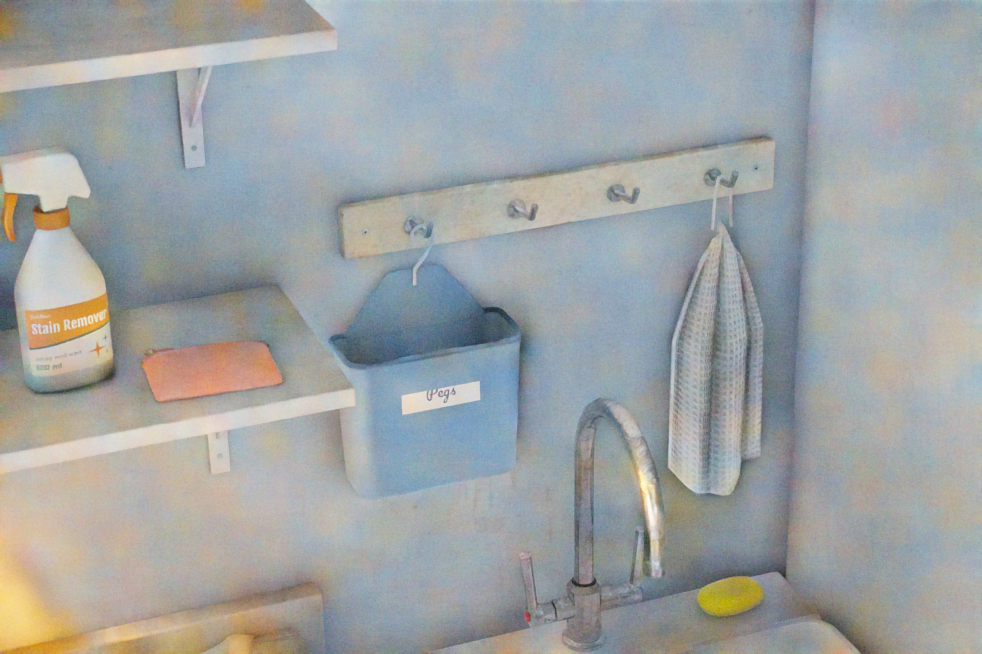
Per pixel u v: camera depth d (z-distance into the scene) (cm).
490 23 222.9
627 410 229.0
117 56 181.3
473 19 222.0
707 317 241.7
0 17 191.7
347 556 243.2
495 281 235.8
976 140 211.1
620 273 241.6
